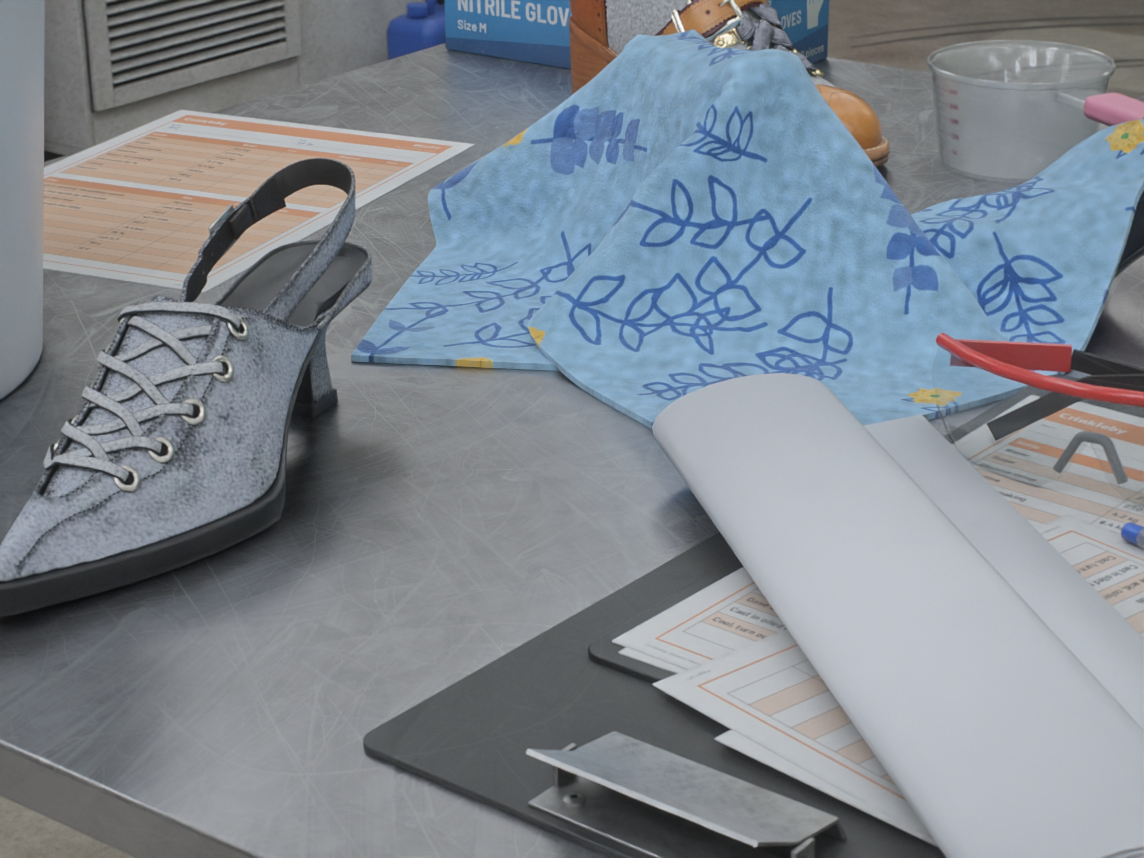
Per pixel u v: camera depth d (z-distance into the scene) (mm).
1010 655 735
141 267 1220
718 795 709
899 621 762
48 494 875
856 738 753
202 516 897
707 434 921
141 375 907
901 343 1077
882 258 1086
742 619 832
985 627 752
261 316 948
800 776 732
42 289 1093
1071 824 648
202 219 1296
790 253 1094
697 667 798
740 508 864
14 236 1032
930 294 1080
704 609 839
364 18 5046
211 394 913
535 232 1213
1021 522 885
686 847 701
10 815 2493
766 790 714
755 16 1404
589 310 1090
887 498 846
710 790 712
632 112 1168
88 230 1279
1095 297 1096
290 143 1437
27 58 1017
